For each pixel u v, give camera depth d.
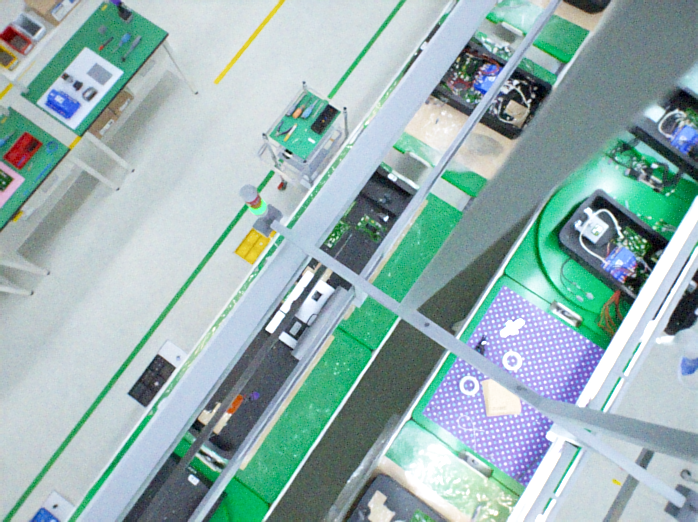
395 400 3.737
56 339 3.884
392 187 3.239
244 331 2.026
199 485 2.760
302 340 2.049
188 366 3.035
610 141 0.317
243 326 2.031
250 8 4.460
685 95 3.257
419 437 2.923
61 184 3.944
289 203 4.075
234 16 4.446
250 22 4.430
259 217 1.885
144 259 4.002
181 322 3.891
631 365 2.057
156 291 3.946
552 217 3.138
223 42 4.394
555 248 3.096
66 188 3.937
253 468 2.906
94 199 4.116
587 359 2.994
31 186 3.295
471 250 0.678
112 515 1.893
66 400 3.787
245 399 2.343
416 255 3.148
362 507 2.757
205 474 2.889
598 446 1.802
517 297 3.079
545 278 3.101
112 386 3.801
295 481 3.635
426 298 1.210
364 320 3.070
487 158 3.269
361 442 3.681
